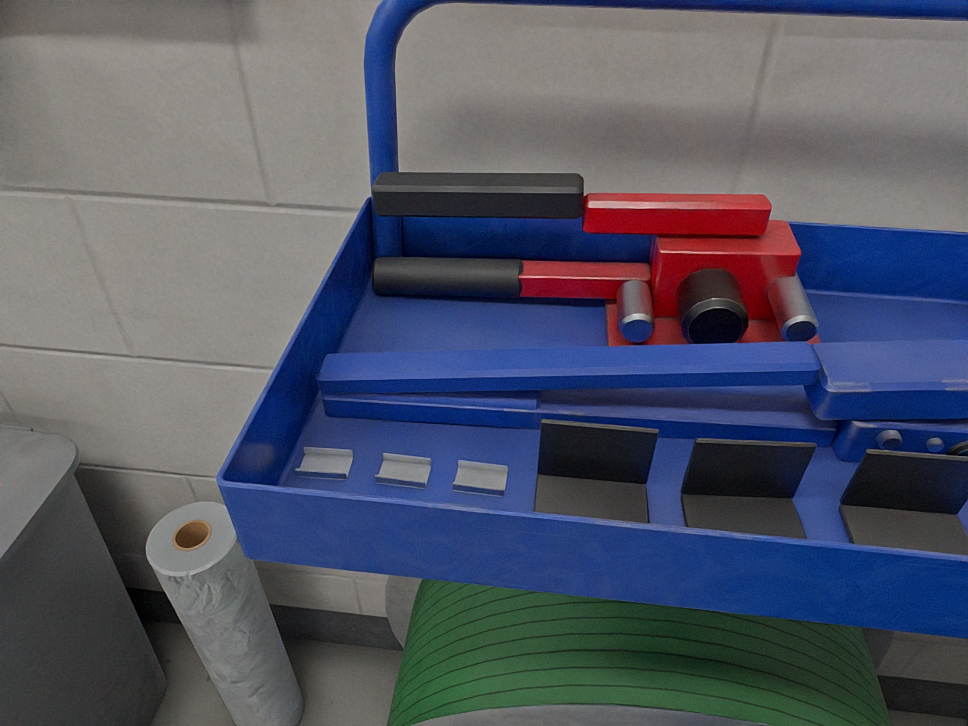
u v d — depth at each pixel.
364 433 0.412
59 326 0.762
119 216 0.659
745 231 0.454
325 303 0.437
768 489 0.367
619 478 0.377
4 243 0.696
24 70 0.576
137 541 1.027
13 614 0.726
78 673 0.852
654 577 0.316
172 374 0.789
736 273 0.457
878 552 0.286
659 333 0.474
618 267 0.495
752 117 0.530
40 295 0.736
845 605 0.312
